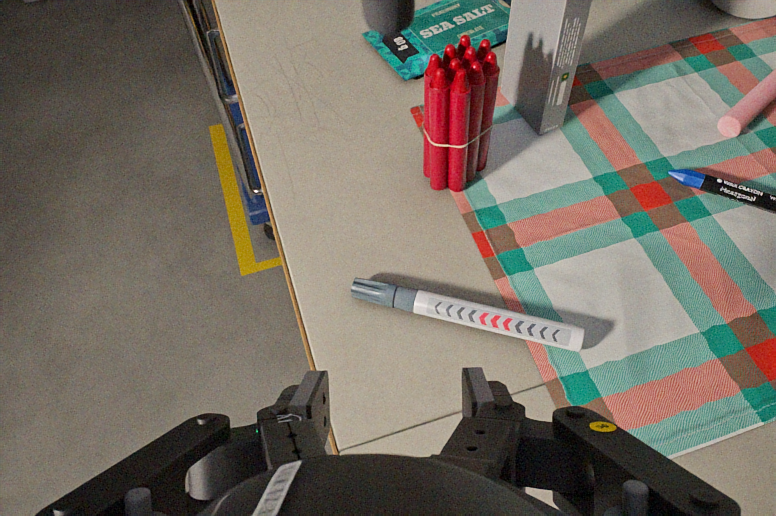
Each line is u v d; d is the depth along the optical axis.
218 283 1.507
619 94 0.511
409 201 0.455
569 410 0.165
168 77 1.965
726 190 0.436
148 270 1.538
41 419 1.325
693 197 0.445
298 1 0.607
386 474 0.081
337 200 0.459
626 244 0.424
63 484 1.243
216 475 0.165
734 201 0.441
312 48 0.564
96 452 1.278
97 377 1.376
